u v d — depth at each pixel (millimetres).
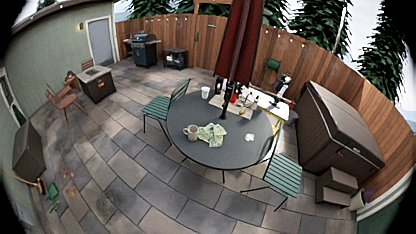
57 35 1381
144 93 2594
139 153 1523
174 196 1191
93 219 723
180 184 1308
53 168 892
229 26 638
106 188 1064
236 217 1067
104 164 1281
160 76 3310
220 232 937
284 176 1015
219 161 824
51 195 597
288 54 2435
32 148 614
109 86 2341
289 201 1178
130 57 4762
